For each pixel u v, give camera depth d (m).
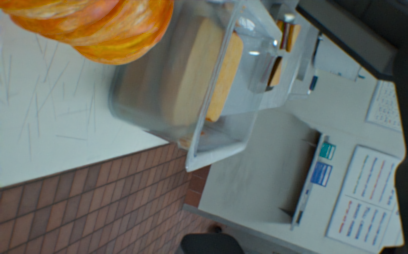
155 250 4.945
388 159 4.913
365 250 5.014
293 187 5.154
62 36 0.330
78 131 0.491
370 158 4.951
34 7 0.289
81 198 2.955
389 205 4.939
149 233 4.550
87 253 3.314
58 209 2.722
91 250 3.363
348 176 5.011
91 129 0.516
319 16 0.131
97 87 0.499
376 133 4.933
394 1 0.123
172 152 4.413
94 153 0.541
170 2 0.415
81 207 2.994
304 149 5.103
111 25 0.348
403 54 0.109
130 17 0.360
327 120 5.032
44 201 2.548
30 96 0.396
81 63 0.454
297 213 4.921
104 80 0.508
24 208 2.386
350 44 0.122
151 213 4.408
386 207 4.947
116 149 0.595
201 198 5.385
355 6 0.128
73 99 0.462
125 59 0.397
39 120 0.419
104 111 0.531
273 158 5.181
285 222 5.196
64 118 0.457
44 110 0.422
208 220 7.202
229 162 5.289
